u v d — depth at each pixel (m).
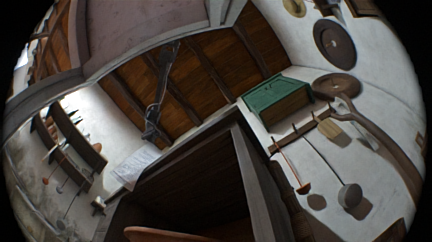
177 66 2.040
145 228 0.304
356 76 0.702
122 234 0.429
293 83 1.036
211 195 0.558
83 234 0.748
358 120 0.372
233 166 0.464
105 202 0.671
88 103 1.661
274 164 0.324
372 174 0.322
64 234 0.492
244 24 1.622
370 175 0.331
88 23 0.102
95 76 0.167
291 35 1.337
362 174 0.378
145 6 0.122
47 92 0.069
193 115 2.378
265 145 1.071
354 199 0.303
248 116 1.609
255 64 2.036
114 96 2.230
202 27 0.156
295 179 0.688
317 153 0.689
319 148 0.700
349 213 0.328
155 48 1.815
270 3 1.050
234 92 2.335
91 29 0.116
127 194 0.528
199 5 0.113
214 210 0.637
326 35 0.731
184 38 1.632
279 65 2.016
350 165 0.468
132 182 0.445
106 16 0.111
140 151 0.638
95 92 1.882
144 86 2.193
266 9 1.257
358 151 0.464
